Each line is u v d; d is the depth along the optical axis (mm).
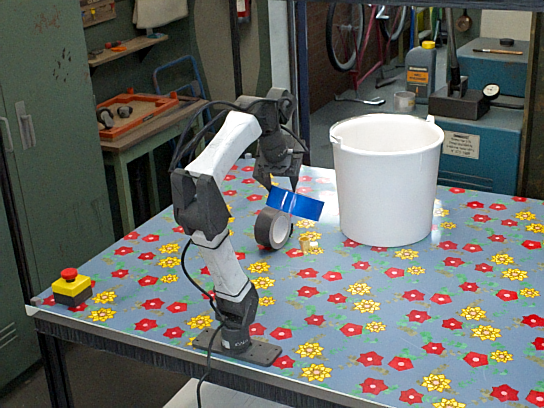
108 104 3888
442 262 2077
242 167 2762
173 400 2647
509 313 1841
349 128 2280
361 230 2172
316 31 5985
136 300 1973
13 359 3030
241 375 1677
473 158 2731
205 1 4382
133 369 3211
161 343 1800
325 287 1988
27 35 2840
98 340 1853
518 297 1903
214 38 4448
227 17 4356
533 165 2711
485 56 2948
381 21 6507
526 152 2662
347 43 6544
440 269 2044
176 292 2000
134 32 4072
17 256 1924
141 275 2089
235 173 2714
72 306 1954
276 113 1630
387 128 2313
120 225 4217
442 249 2143
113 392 3079
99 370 3215
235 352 1724
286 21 4421
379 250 2154
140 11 3959
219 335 1795
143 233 2319
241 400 2630
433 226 2272
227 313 1748
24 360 3084
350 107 6253
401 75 7034
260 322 1855
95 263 2162
